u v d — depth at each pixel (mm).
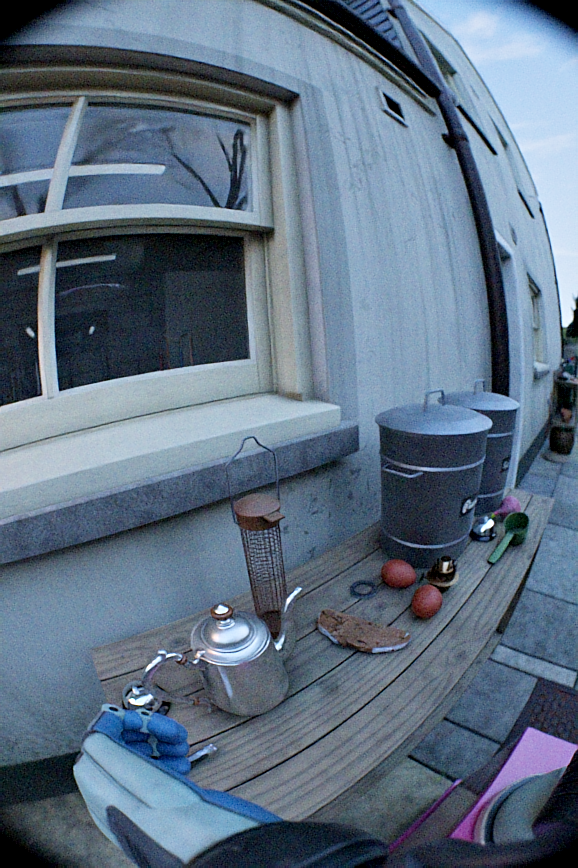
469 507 620
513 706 687
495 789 187
